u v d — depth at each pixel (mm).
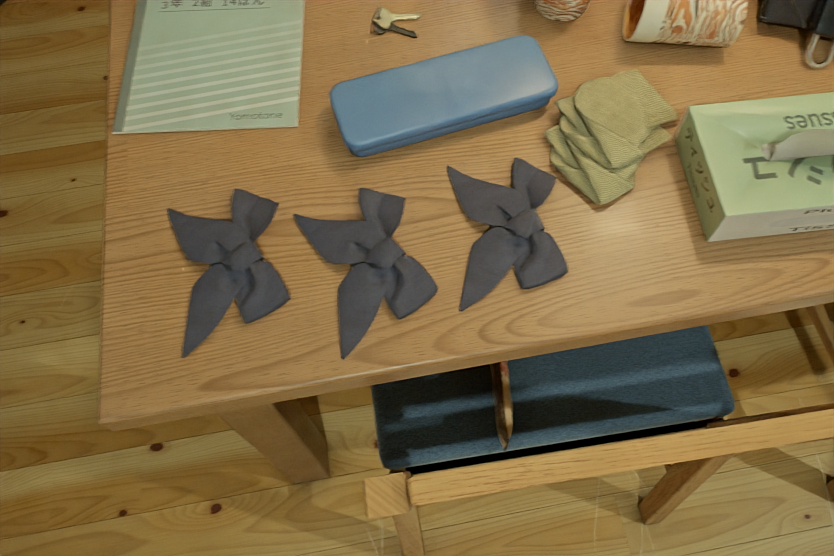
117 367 613
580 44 771
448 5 798
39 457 1258
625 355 890
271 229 672
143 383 607
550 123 724
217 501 1222
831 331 1146
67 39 1696
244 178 698
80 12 1734
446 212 679
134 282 649
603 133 674
